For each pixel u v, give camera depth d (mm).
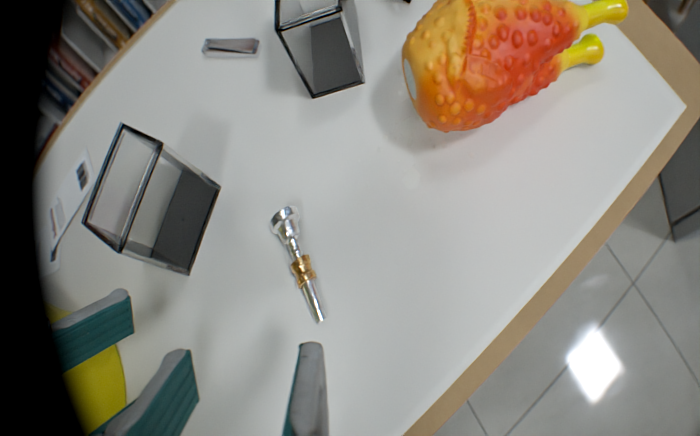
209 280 319
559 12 255
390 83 352
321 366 156
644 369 913
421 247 300
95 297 332
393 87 350
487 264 289
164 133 378
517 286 280
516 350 985
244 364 292
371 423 266
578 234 285
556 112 318
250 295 309
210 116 374
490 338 272
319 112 354
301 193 331
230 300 311
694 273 960
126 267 336
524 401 943
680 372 891
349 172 330
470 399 965
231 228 331
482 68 248
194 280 321
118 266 338
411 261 298
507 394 955
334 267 306
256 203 335
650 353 922
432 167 320
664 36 325
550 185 300
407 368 274
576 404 919
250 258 320
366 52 367
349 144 339
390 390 271
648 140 298
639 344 935
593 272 1012
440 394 266
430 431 259
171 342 307
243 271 317
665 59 318
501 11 252
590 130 308
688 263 971
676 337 920
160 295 322
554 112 318
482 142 320
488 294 282
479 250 293
